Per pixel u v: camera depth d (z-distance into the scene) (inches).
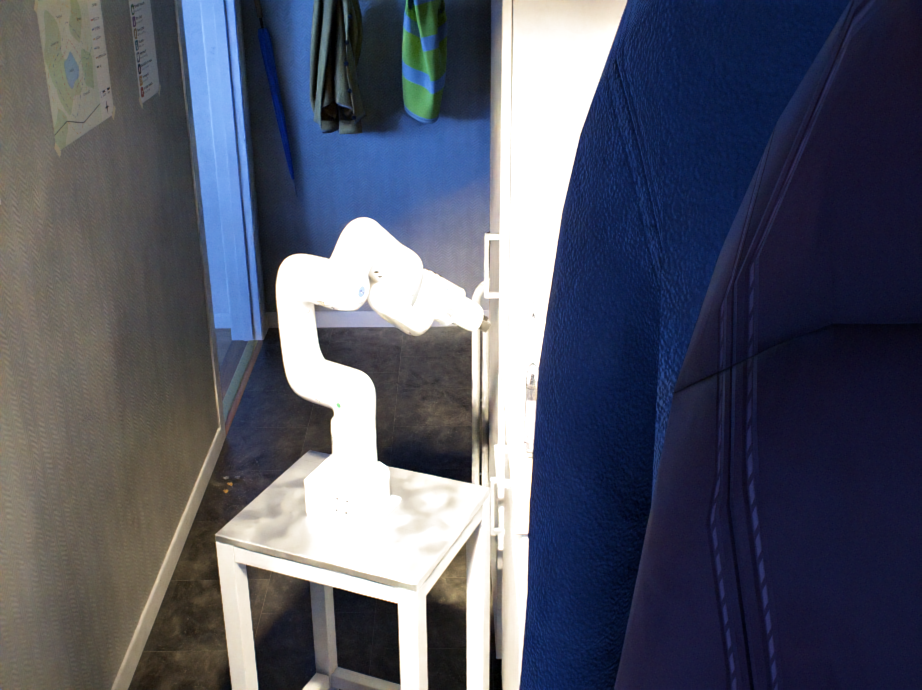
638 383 11.83
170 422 124.71
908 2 5.63
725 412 6.23
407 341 183.99
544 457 12.43
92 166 98.41
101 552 100.00
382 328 189.20
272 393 166.15
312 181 179.84
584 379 11.83
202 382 140.75
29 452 83.26
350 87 166.25
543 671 13.10
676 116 10.31
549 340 12.30
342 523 78.66
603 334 11.65
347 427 76.37
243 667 82.07
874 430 5.60
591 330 11.69
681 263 10.68
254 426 156.41
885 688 6.02
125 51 108.69
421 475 85.39
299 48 171.42
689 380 6.82
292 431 154.97
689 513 6.47
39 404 85.35
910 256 5.37
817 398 5.79
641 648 6.78
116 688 103.06
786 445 5.90
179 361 129.04
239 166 172.73
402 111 175.45
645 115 10.68
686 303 10.76
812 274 5.73
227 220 176.20
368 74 173.10
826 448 5.80
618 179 11.20
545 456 12.40
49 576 87.14
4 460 78.62
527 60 82.10
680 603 6.58
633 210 11.22
